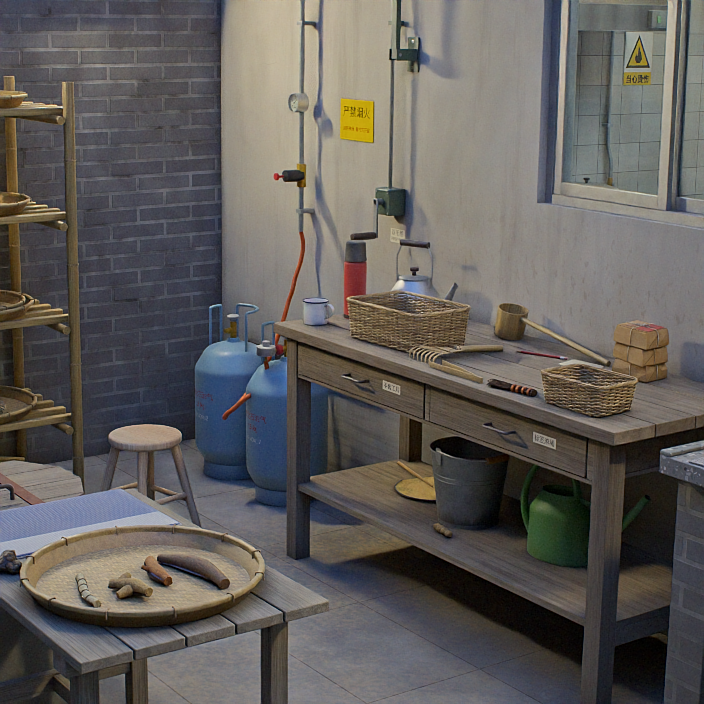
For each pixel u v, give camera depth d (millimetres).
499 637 4502
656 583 4209
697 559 3663
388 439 5606
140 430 5311
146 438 5213
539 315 4831
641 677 4235
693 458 3626
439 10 5067
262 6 5977
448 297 5031
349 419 5806
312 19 5698
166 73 6157
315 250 5865
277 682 3192
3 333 5956
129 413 6356
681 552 3705
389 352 4584
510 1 4769
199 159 6322
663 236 4346
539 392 4119
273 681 3185
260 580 3212
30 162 5886
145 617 2930
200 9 6191
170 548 3379
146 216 6227
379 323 4860
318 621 4606
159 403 6432
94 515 3597
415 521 4706
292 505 5094
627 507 4598
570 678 4225
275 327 4996
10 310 5346
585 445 3864
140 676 3776
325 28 5634
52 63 5861
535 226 4797
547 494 4357
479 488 4589
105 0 5940
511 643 4460
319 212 5811
